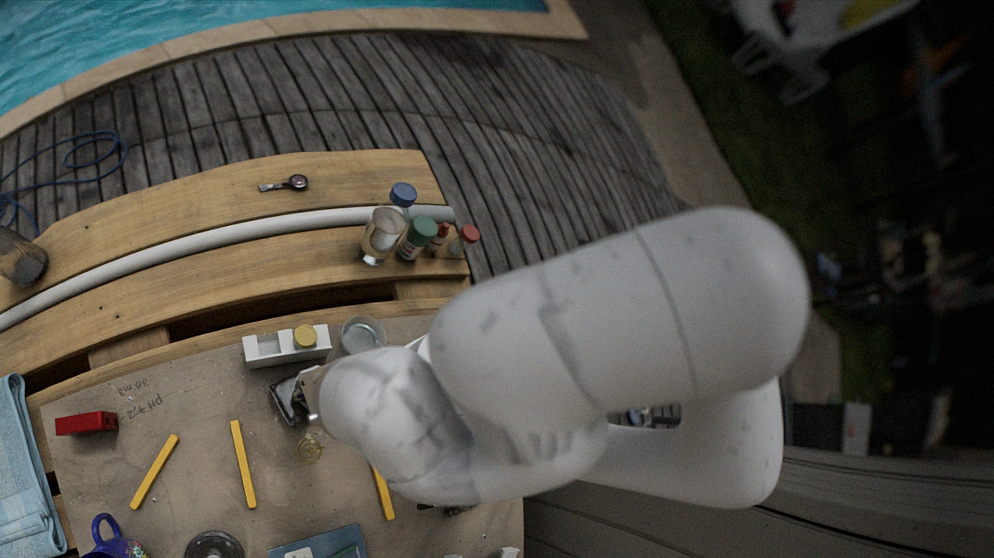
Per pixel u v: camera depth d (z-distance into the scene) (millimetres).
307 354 473
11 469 558
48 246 466
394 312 490
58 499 602
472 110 698
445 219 423
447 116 743
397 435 213
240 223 451
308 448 547
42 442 573
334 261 471
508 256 968
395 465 236
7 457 552
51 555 593
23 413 553
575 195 782
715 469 107
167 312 506
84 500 585
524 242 935
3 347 523
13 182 911
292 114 826
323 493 565
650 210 668
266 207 445
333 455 548
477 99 660
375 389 204
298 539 588
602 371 100
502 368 135
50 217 993
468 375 151
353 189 425
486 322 130
